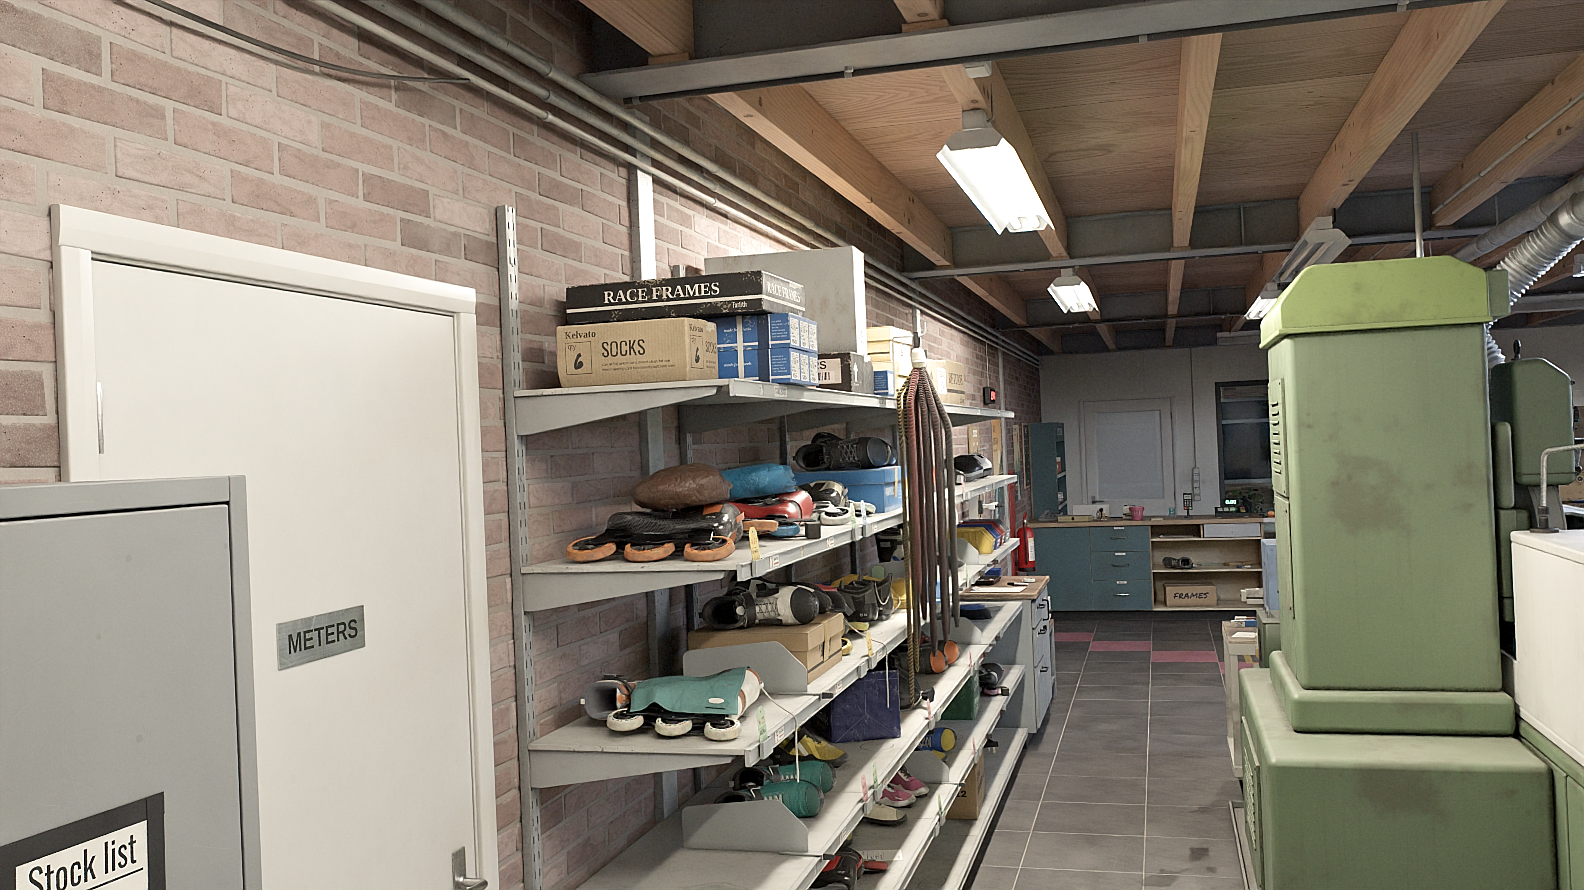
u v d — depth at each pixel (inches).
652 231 134.77
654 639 131.38
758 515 125.35
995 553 254.65
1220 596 495.07
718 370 111.55
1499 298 162.62
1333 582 166.28
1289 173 226.60
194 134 71.79
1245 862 210.42
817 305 143.94
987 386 403.49
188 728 44.95
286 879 76.63
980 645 231.28
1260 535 469.70
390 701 87.60
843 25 117.38
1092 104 173.06
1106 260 264.25
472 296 99.19
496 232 104.60
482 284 102.07
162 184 69.30
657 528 107.80
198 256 70.92
